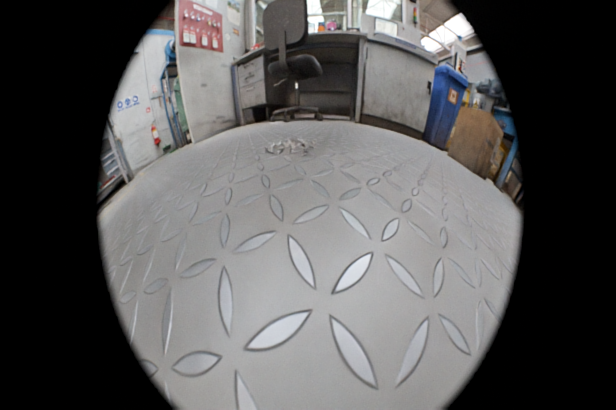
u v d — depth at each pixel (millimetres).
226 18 613
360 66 697
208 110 1018
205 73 778
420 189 120
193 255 55
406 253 59
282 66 635
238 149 265
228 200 102
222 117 1274
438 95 651
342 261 61
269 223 81
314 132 391
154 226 65
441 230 67
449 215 80
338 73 1199
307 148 224
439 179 155
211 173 160
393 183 127
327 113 1604
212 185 127
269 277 54
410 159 228
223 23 624
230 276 51
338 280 53
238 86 993
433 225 73
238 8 654
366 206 95
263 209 92
